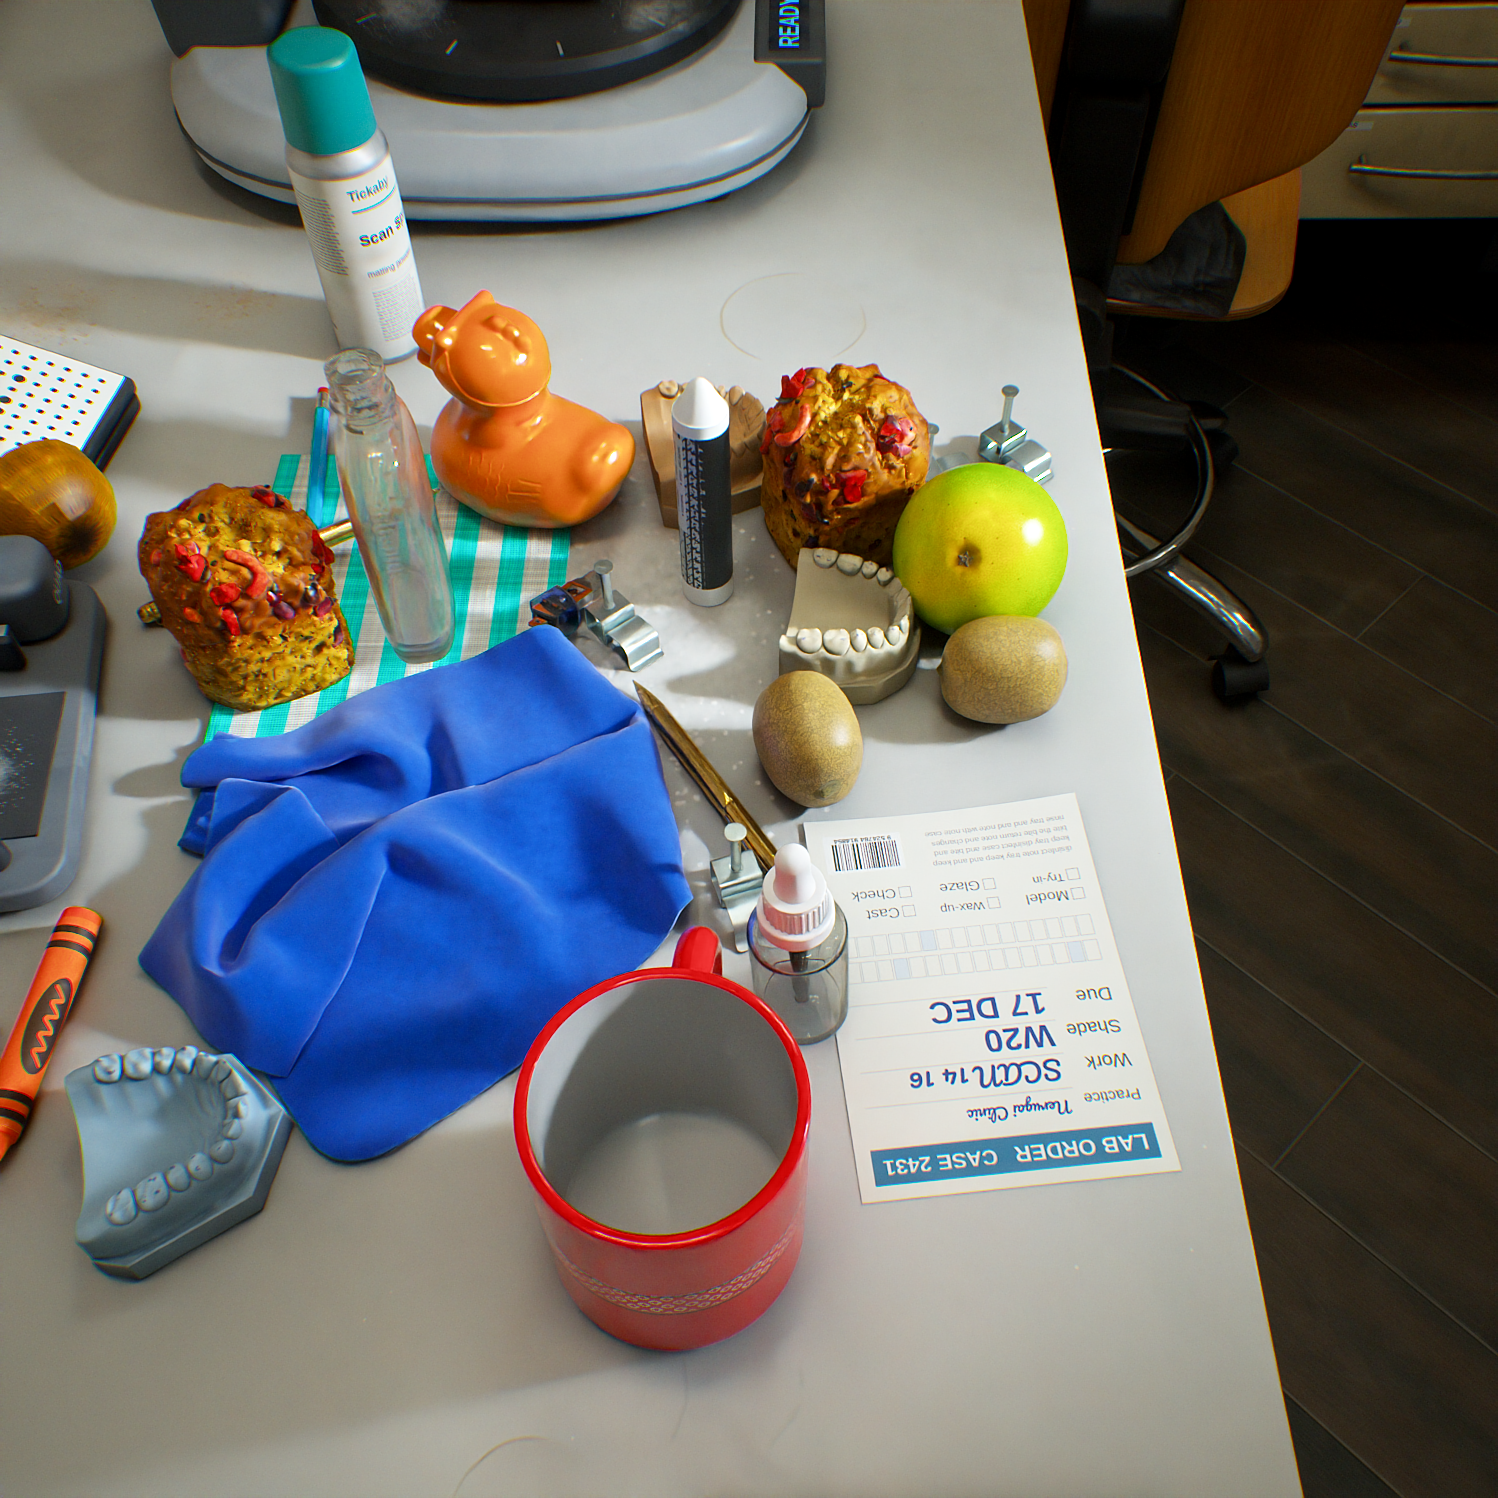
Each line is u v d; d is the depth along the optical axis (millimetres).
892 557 644
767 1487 427
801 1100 396
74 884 550
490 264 779
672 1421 437
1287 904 1493
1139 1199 477
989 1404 440
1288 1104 1365
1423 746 1613
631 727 566
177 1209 453
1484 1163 1333
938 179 825
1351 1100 1368
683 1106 489
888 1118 493
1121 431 1274
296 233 795
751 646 619
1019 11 934
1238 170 1113
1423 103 1603
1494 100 1599
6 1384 445
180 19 789
